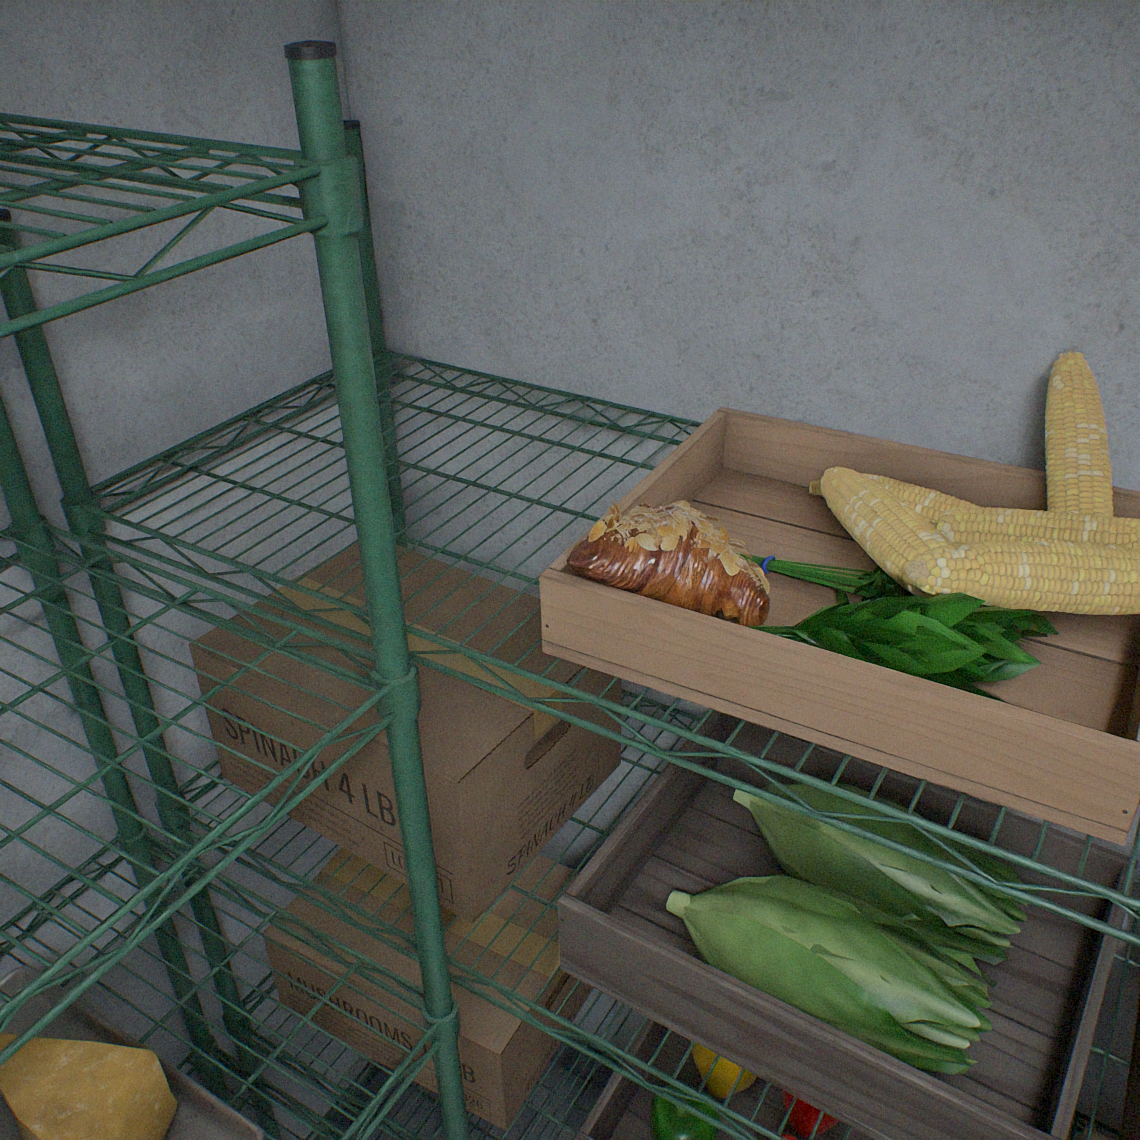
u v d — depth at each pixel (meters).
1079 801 0.631
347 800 1.118
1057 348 0.938
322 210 0.597
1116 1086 1.301
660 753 0.749
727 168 1.019
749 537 0.914
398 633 0.762
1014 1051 0.943
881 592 0.796
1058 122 0.857
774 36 0.941
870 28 0.897
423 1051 1.317
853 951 0.907
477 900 1.079
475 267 1.233
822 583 0.831
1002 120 0.877
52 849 1.150
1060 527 0.777
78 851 1.181
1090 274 0.896
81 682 1.076
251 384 1.212
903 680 0.656
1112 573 0.696
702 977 0.915
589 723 0.777
